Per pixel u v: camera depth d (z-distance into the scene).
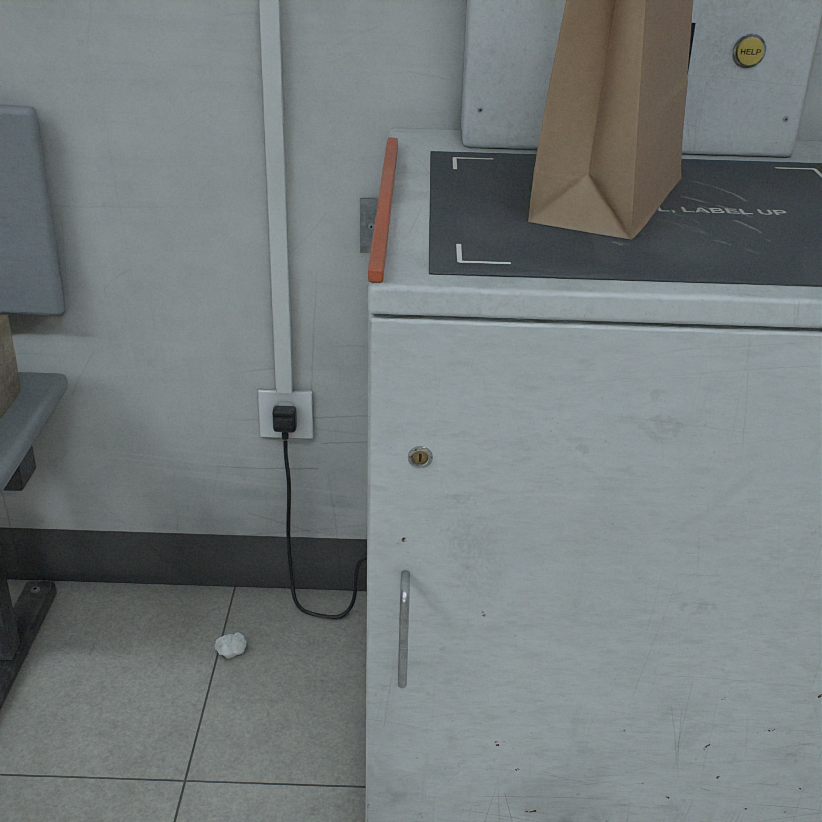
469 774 1.263
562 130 1.054
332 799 1.441
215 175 1.466
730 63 1.284
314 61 1.387
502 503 1.068
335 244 1.512
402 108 1.415
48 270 1.495
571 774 1.259
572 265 1.002
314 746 1.521
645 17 0.970
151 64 1.393
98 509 1.751
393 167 1.220
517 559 1.102
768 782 1.259
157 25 1.369
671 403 1.007
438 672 1.183
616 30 0.992
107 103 1.420
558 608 1.134
